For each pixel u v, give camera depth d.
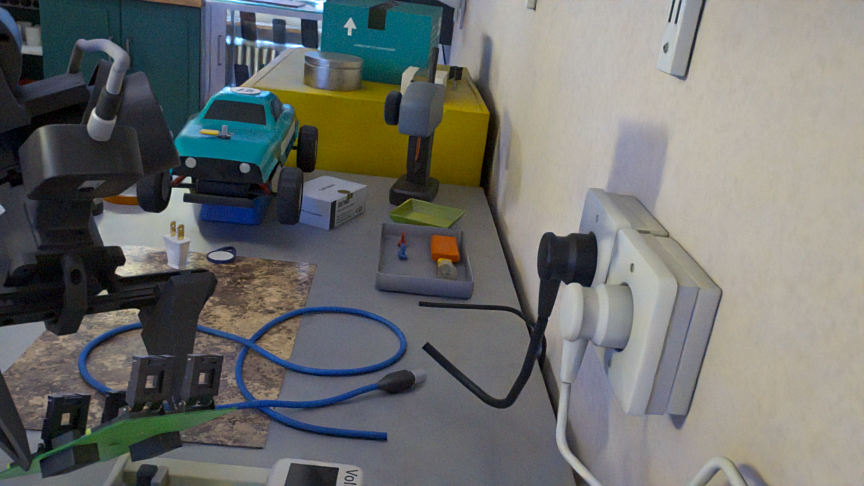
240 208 0.960
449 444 0.585
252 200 0.879
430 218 1.065
